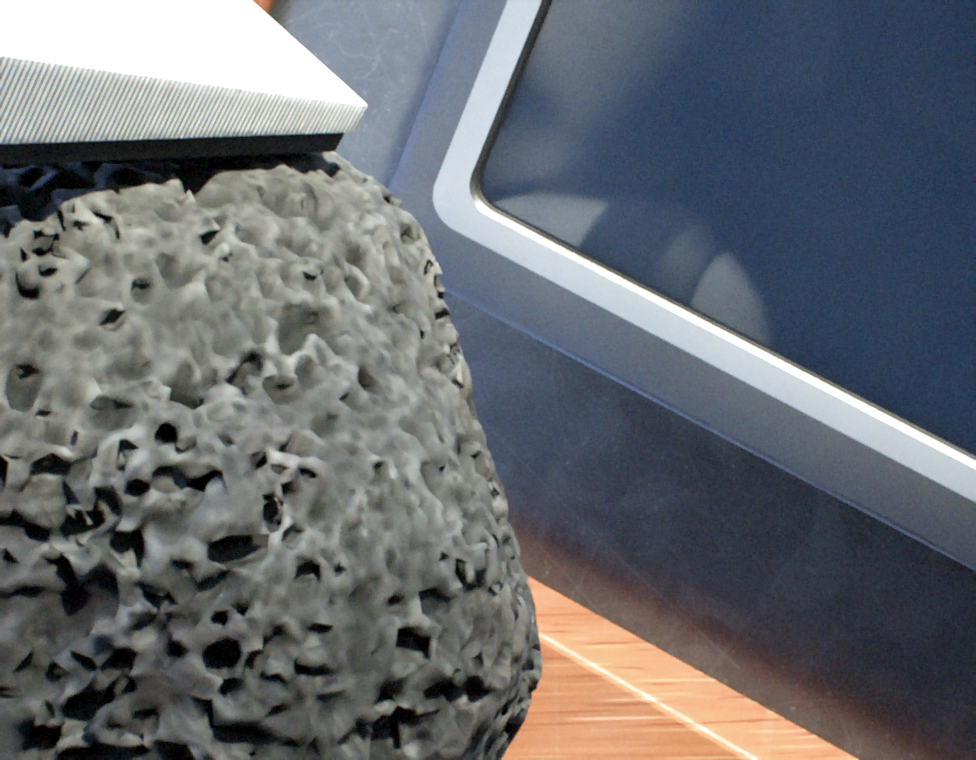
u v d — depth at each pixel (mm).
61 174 111
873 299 425
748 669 484
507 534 123
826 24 409
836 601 470
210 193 114
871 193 417
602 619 494
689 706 475
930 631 464
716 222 432
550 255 445
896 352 427
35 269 105
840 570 467
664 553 482
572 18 428
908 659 468
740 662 484
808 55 413
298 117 118
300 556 105
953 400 426
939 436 429
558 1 428
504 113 441
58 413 104
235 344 109
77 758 107
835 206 421
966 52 401
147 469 103
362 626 107
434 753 112
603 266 444
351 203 122
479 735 116
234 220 113
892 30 405
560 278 446
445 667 110
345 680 106
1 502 103
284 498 106
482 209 448
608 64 429
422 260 126
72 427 104
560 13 429
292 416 109
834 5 407
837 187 419
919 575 460
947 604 460
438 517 111
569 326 449
